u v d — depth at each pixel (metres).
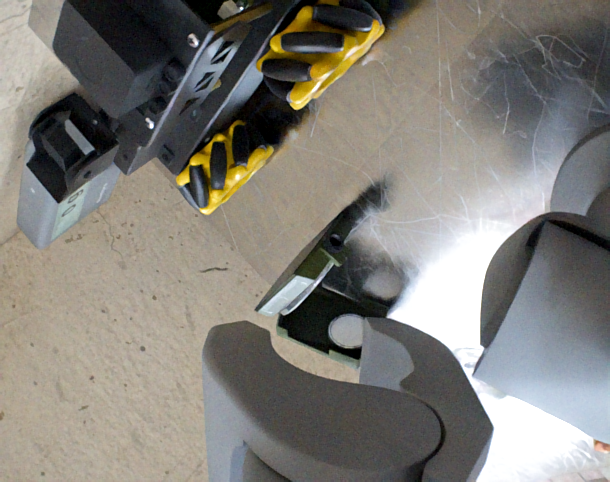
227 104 0.302
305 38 0.235
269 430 0.138
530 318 0.168
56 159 0.293
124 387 0.897
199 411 0.948
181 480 0.875
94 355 0.892
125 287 0.975
